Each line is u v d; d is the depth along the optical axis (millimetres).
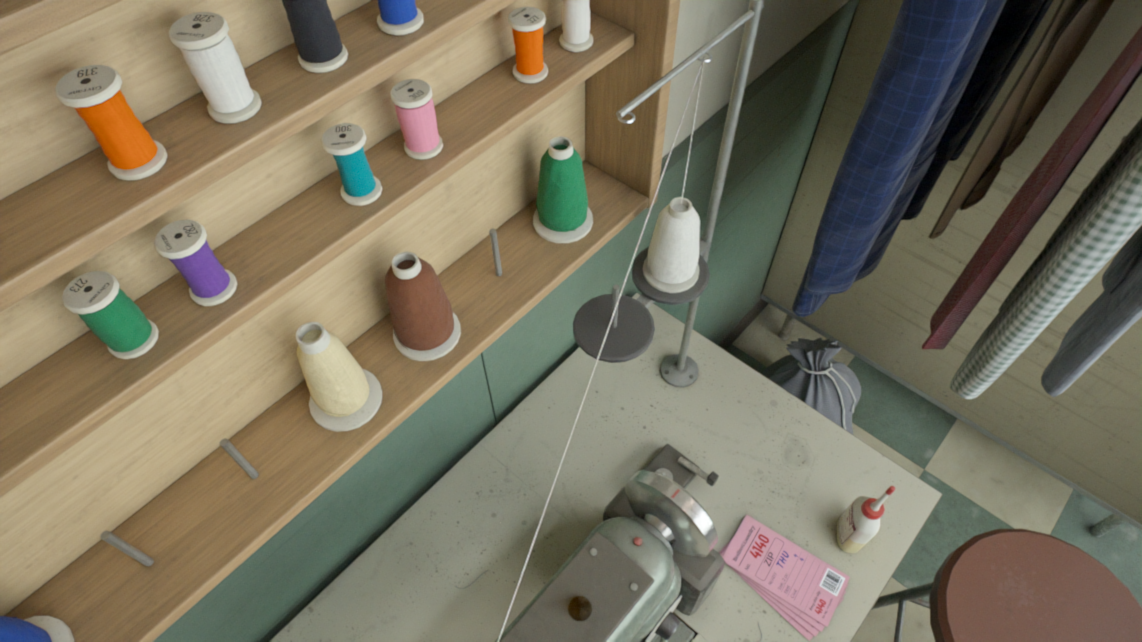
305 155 533
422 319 643
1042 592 1127
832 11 1233
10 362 448
